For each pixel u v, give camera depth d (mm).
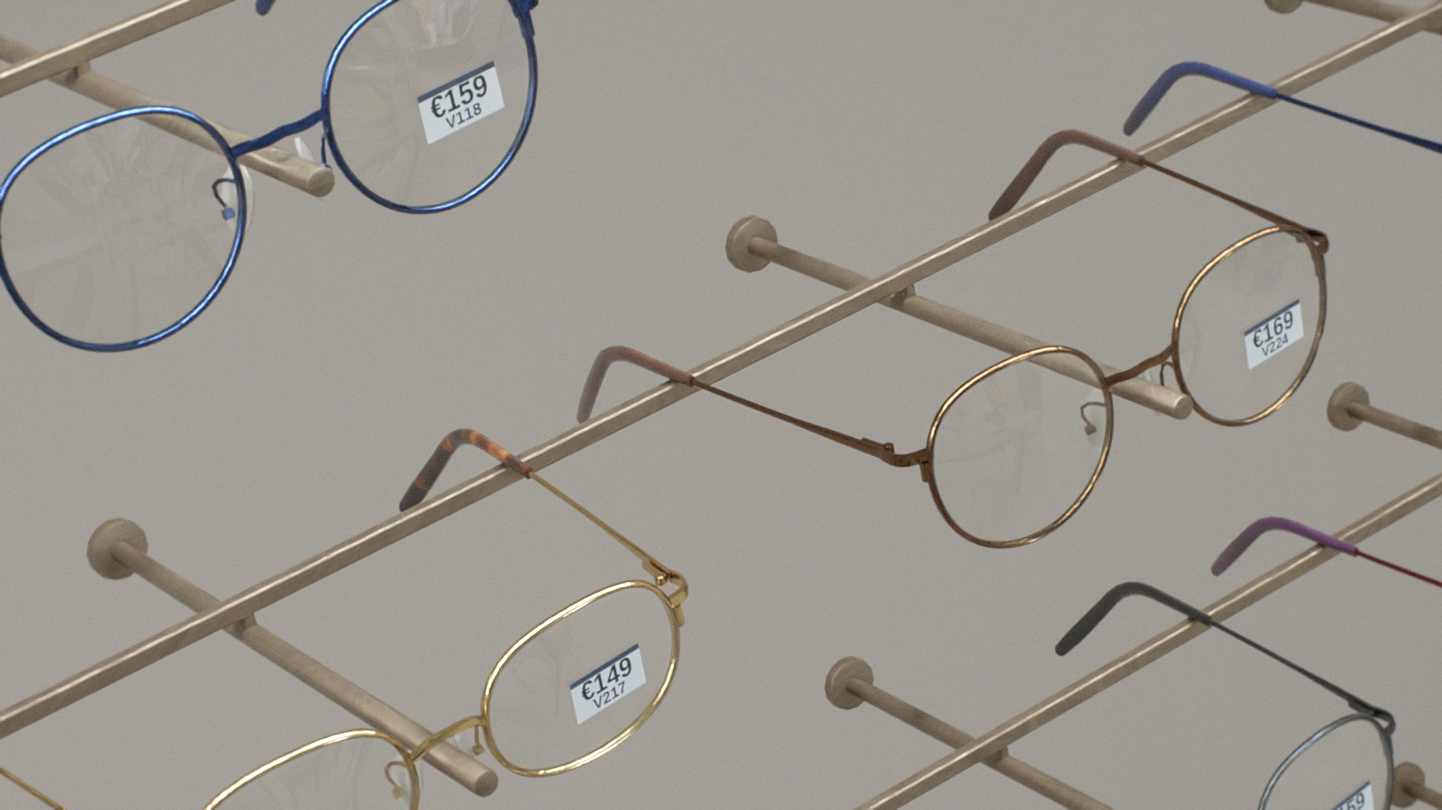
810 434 1012
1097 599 1089
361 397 929
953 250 931
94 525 895
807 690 1035
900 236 1013
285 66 893
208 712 927
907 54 998
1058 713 992
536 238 946
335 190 909
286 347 913
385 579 947
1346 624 1151
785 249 969
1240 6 1061
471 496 868
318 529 931
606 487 978
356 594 943
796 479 1014
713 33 961
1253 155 1079
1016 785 1089
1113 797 1113
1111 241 1056
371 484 937
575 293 957
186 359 898
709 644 1011
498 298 944
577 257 955
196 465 907
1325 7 1080
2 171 858
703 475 995
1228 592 1118
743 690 1022
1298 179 1091
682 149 964
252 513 919
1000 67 1017
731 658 1017
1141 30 1042
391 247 922
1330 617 1146
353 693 806
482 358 946
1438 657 1179
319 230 910
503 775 983
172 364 896
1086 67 1035
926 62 1002
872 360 1018
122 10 865
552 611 979
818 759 1044
